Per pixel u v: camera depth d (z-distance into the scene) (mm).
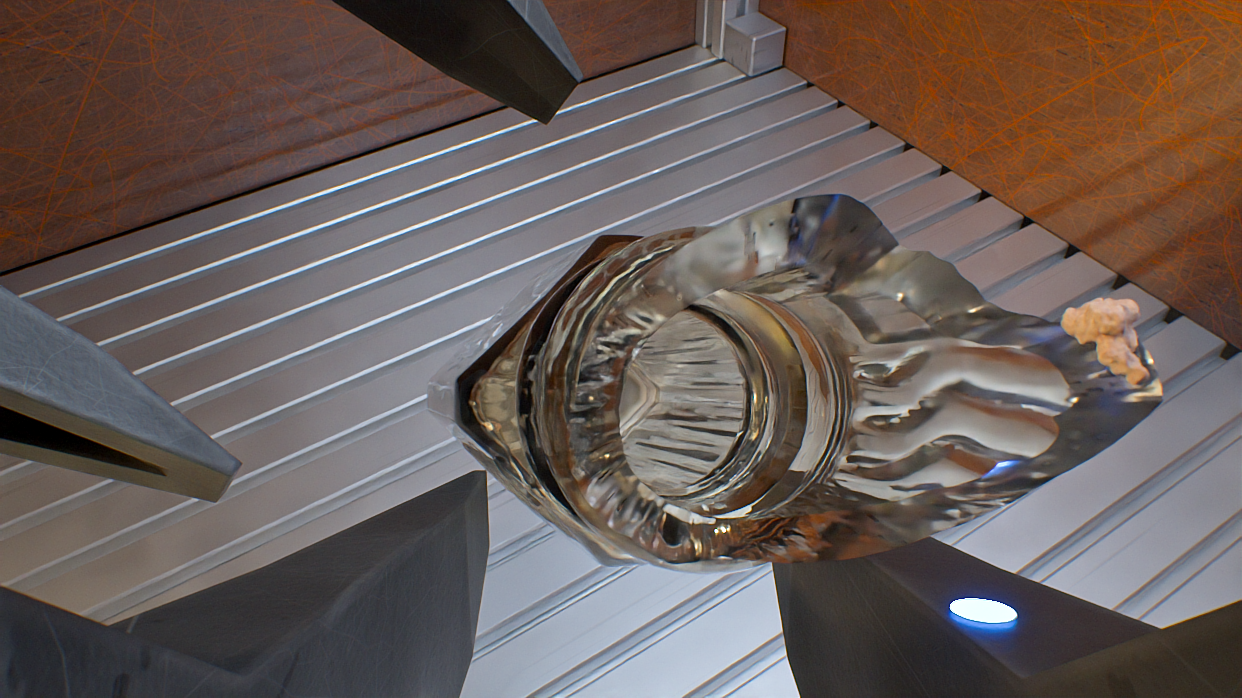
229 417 536
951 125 686
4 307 75
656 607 446
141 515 489
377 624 75
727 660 427
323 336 583
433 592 88
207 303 608
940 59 670
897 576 74
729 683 431
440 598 90
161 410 80
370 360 568
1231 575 454
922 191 684
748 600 448
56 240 641
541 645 433
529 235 653
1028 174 645
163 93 622
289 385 554
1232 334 564
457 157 724
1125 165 580
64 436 86
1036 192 645
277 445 521
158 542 477
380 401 544
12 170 599
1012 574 74
